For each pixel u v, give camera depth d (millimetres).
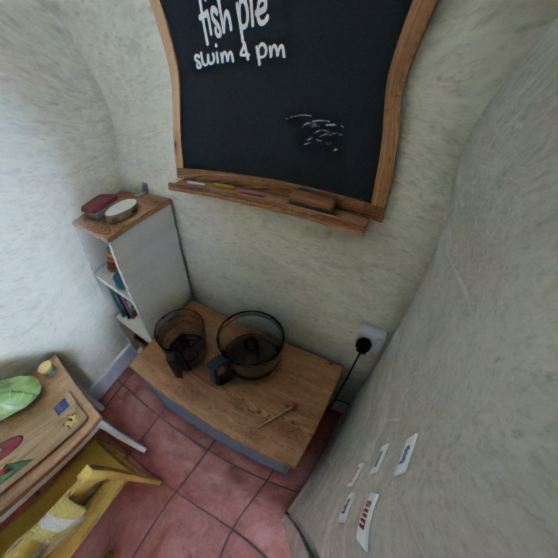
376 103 358
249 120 512
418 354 349
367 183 493
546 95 168
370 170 471
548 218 113
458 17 266
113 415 1051
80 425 577
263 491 864
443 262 366
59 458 515
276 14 324
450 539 103
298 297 832
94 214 724
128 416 1070
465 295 228
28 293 640
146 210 728
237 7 343
